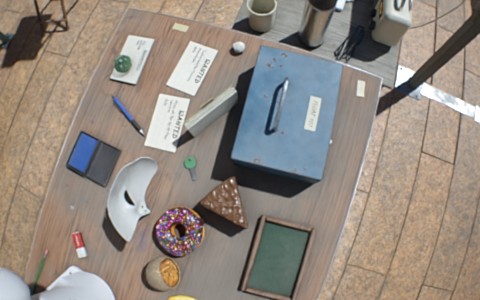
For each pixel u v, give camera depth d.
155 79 0.762
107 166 0.725
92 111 0.758
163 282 0.600
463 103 1.437
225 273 0.665
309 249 0.647
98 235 0.697
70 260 0.689
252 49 0.760
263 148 0.622
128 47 0.776
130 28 0.798
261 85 0.647
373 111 0.712
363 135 0.703
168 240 0.643
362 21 0.890
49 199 0.722
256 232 0.678
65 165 0.736
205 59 0.761
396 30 0.762
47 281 0.681
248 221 0.684
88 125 0.751
